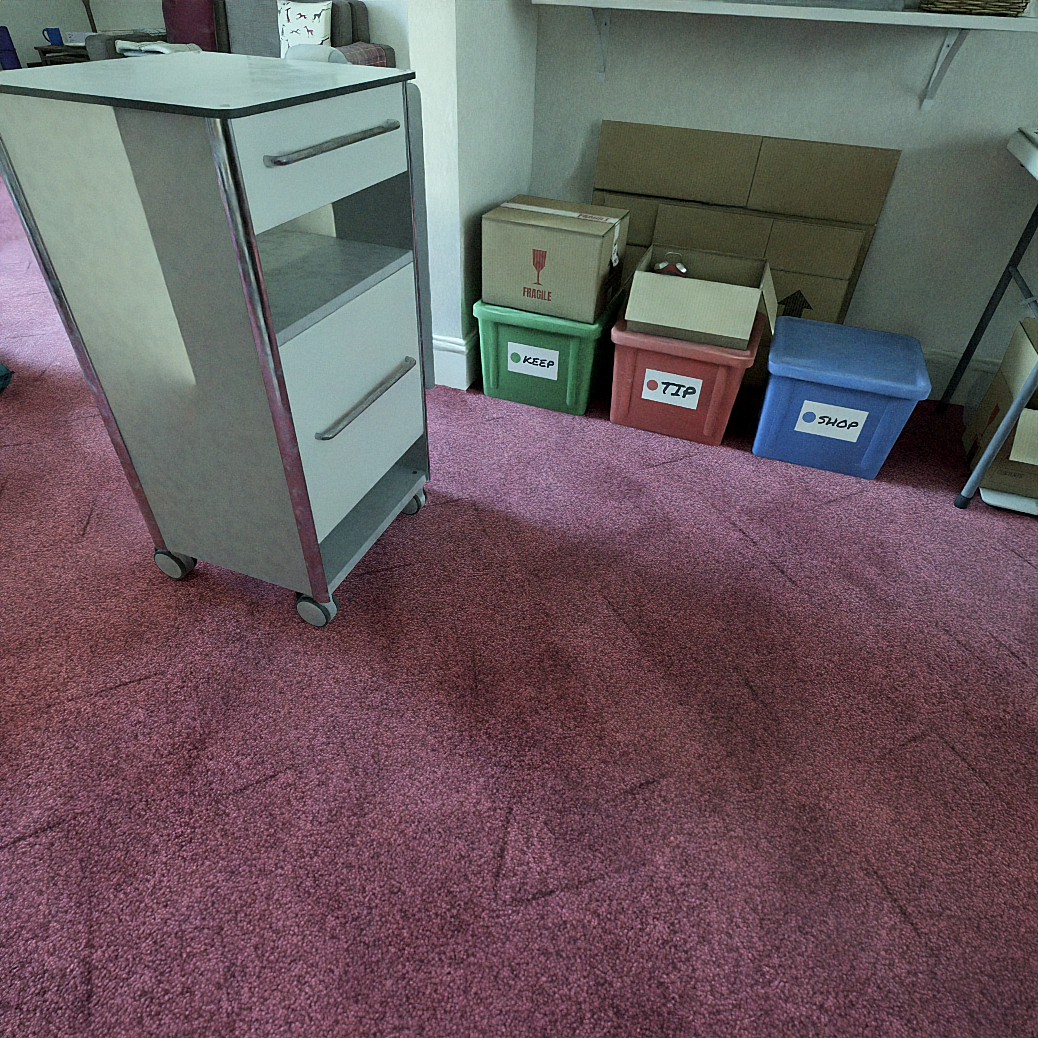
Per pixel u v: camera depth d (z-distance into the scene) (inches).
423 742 44.16
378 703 46.37
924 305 77.57
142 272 36.37
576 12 73.02
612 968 34.49
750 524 62.95
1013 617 54.75
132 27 195.03
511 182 79.43
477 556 58.27
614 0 62.30
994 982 34.58
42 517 60.35
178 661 48.56
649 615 53.58
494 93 69.26
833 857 39.25
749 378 83.36
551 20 74.28
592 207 71.92
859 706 47.51
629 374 71.36
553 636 51.56
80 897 36.24
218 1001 32.84
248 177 31.59
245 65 40.39
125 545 57.86
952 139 67.96
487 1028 32.37
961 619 54.38
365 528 53.70
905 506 65.93
